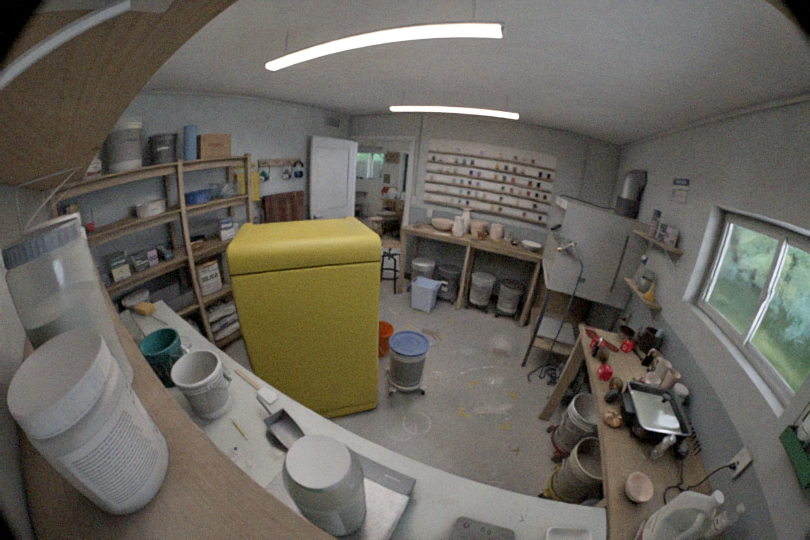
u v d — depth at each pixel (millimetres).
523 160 2922
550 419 1918
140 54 65
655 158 1551
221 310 2146
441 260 3909
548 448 1659
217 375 727
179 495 107
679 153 1169
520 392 2211
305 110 2779
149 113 1197
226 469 140
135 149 1060
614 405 938
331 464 375
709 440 579
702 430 648
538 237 3244
